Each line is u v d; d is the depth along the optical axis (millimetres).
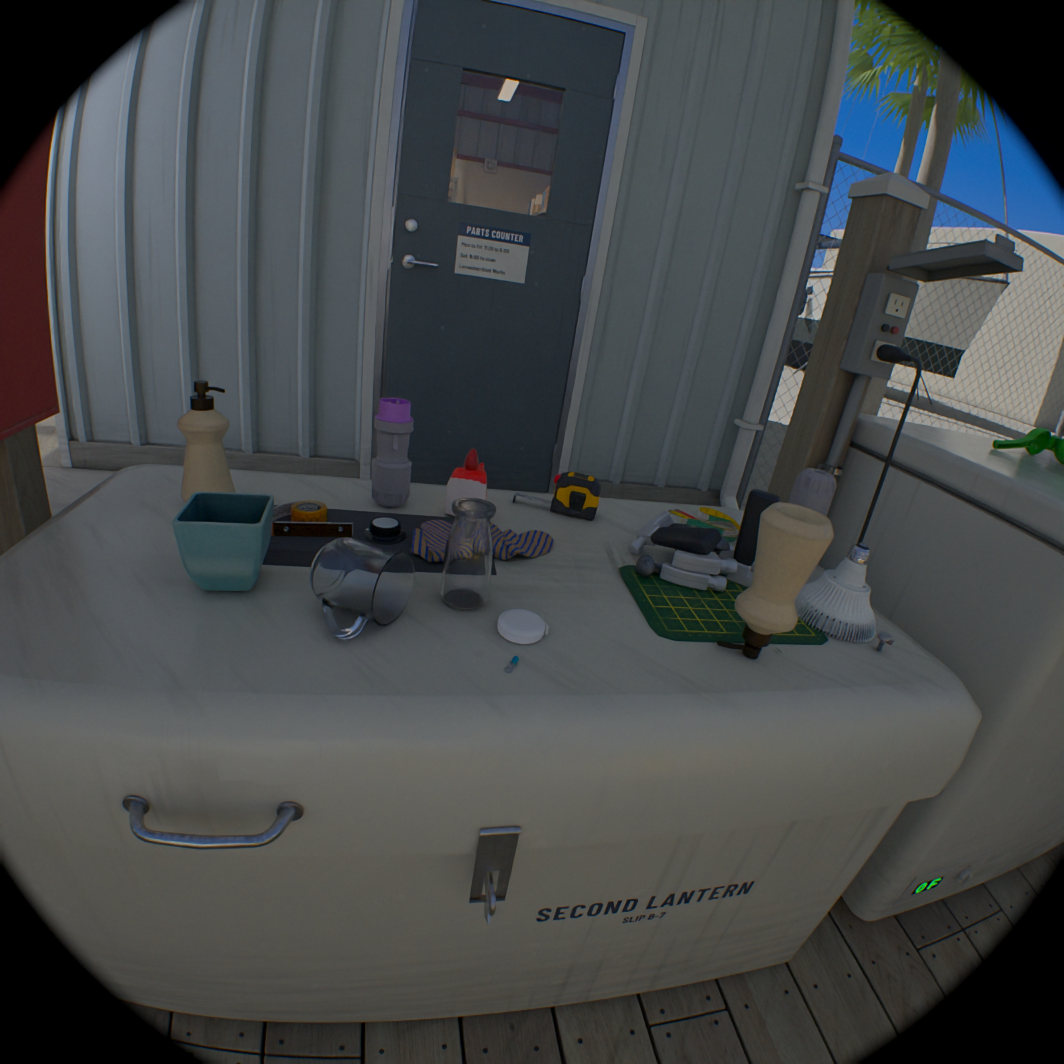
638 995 796
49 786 390
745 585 761
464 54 1874
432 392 2404
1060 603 621
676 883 630
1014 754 718
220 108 1818
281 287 2137
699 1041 725
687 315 2477
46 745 379
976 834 815
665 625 639
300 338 2218
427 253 2163
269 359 2246
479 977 657
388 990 640
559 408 2536
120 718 401
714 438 2750
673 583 740
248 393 2264
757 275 2434
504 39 1872
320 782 434
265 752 420
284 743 425
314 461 2437
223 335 2171
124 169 1813
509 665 529
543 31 1879
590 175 2138
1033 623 655
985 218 2498
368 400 2363
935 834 778
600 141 2087
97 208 1868
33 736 378
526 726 474
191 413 699
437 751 451
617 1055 700
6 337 598
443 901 565
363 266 2151
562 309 2350
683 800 520
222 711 423
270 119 1871
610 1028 737
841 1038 719
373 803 451
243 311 2125
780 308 2423
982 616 733
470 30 1839
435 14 1794
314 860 503
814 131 2206
